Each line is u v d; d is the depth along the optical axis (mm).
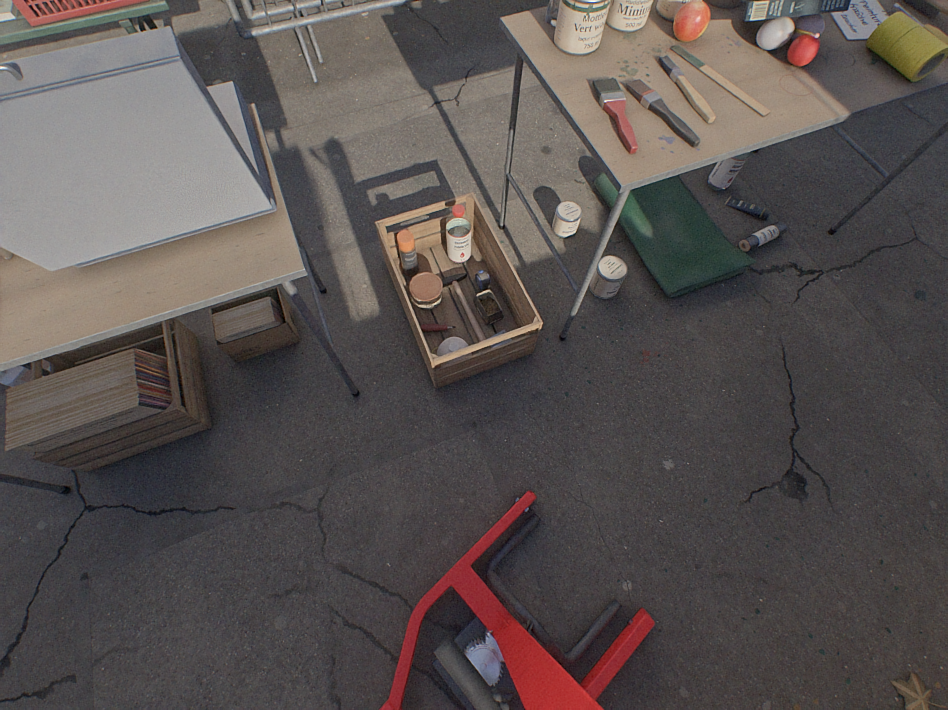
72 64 509
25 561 1306
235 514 1361
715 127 976
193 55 2274
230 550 1320
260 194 794
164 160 649
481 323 1629
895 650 1222
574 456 1438
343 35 2346
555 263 1749
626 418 1491
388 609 1258
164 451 1440
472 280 1706
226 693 1177
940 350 1598
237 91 977
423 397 1519
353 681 1189
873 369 1567
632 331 1626
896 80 1043
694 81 1039
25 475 1408
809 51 1015
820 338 1617
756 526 1352
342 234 1805
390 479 1406
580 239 1798
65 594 1271
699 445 1454
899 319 1650
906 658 1214
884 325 1639
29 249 714
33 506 1370
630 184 911
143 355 1281
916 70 1003
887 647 1224
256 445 1449
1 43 1622
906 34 1008
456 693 1149
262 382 1540
